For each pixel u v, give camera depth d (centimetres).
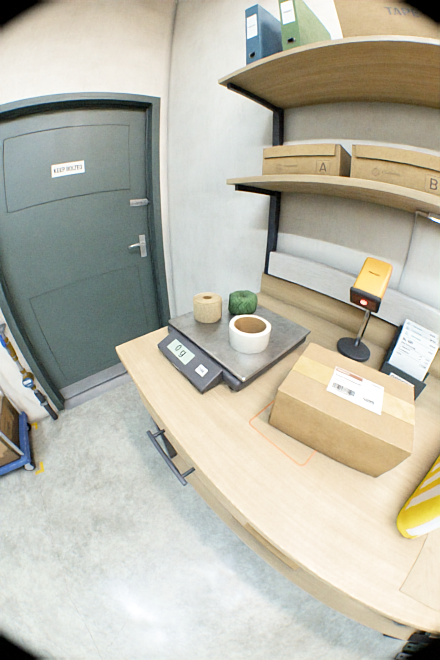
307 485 25.4
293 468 28.2
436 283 37.3
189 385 44.1
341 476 25.7
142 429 124.3
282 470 28.1
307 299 72.6
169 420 36.3
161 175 109.7
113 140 83.4
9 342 82.8
